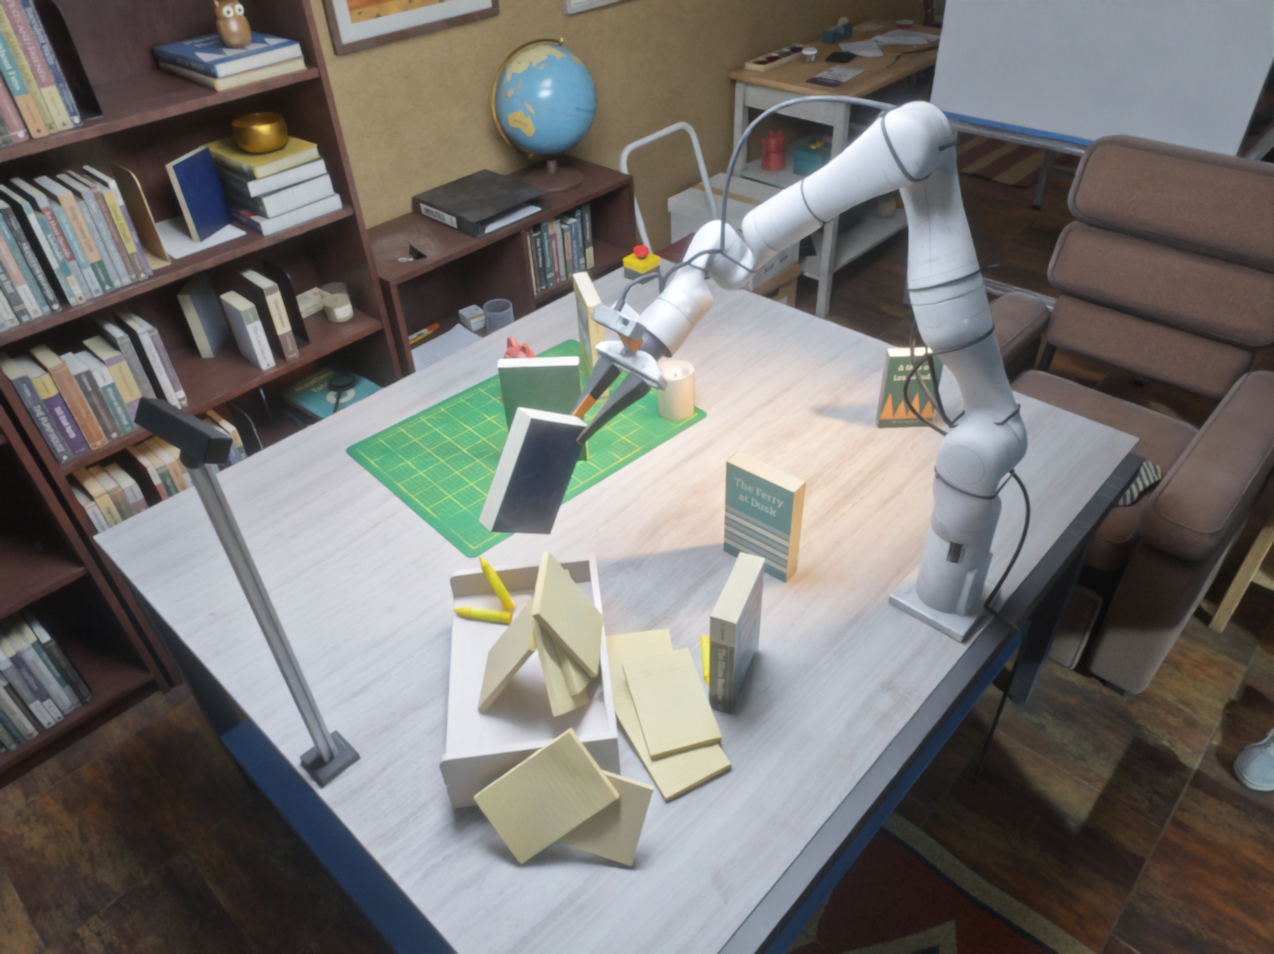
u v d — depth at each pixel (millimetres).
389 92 2466
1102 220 2364
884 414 1767
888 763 1210
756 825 1145
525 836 1107
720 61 3404
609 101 3074
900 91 4474
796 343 2053
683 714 1244
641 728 1238
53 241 1750
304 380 2574
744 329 2111
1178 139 2787
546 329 2146
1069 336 2522
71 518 2092
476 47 2607
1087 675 2288
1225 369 2289
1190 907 1832
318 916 1885
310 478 1734
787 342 2058
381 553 1563
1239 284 2189
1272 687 2238
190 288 2178
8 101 1614
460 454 1772
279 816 2068
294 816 1807
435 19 2462
